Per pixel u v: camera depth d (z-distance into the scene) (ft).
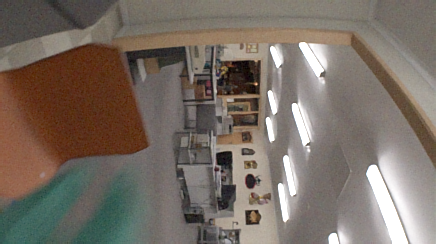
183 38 7.536
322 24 7.800
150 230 10.777
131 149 2.707
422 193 5.677
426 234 5.208
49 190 0.302
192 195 20.491
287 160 24.023
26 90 1.991
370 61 6.312
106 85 2.165
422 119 4.257
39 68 1.885
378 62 5.919
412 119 4.593
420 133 4.312
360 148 9.894
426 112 4.438
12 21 1.971
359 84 9.776
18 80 1.886
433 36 4.945
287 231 24.144
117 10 7.895
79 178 0.360
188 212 18.829
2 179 1.789
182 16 8.375
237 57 34.144
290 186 21.870
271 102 31.431
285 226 25.203
